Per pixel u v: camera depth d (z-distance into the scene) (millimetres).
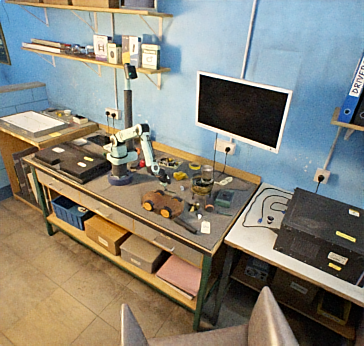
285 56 1485
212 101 1384
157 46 1706
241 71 1647
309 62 1435
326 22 1328
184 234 1375
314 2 1322
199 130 1984
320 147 1581
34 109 2738
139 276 1831
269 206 1613
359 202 1588
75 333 1664
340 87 1407
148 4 1619
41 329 1670
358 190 1564
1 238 2298
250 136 1329
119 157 1658
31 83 2685
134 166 1919
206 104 1418
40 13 2368
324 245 1145
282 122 1185
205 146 2013
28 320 1712
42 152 1898
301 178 1719
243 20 1524
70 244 2301
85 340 1632
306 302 1672
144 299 1904
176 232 1384
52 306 1805
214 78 1315
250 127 1306
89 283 1982
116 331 1694
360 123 1159
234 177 1922
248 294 2004
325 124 1517
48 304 1815
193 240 1342
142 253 1827
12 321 1699
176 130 2096
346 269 1136
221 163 1978
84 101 2531
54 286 1936
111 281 2012
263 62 1559
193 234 1380
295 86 1520
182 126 2050
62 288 1929
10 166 2601
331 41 1348
